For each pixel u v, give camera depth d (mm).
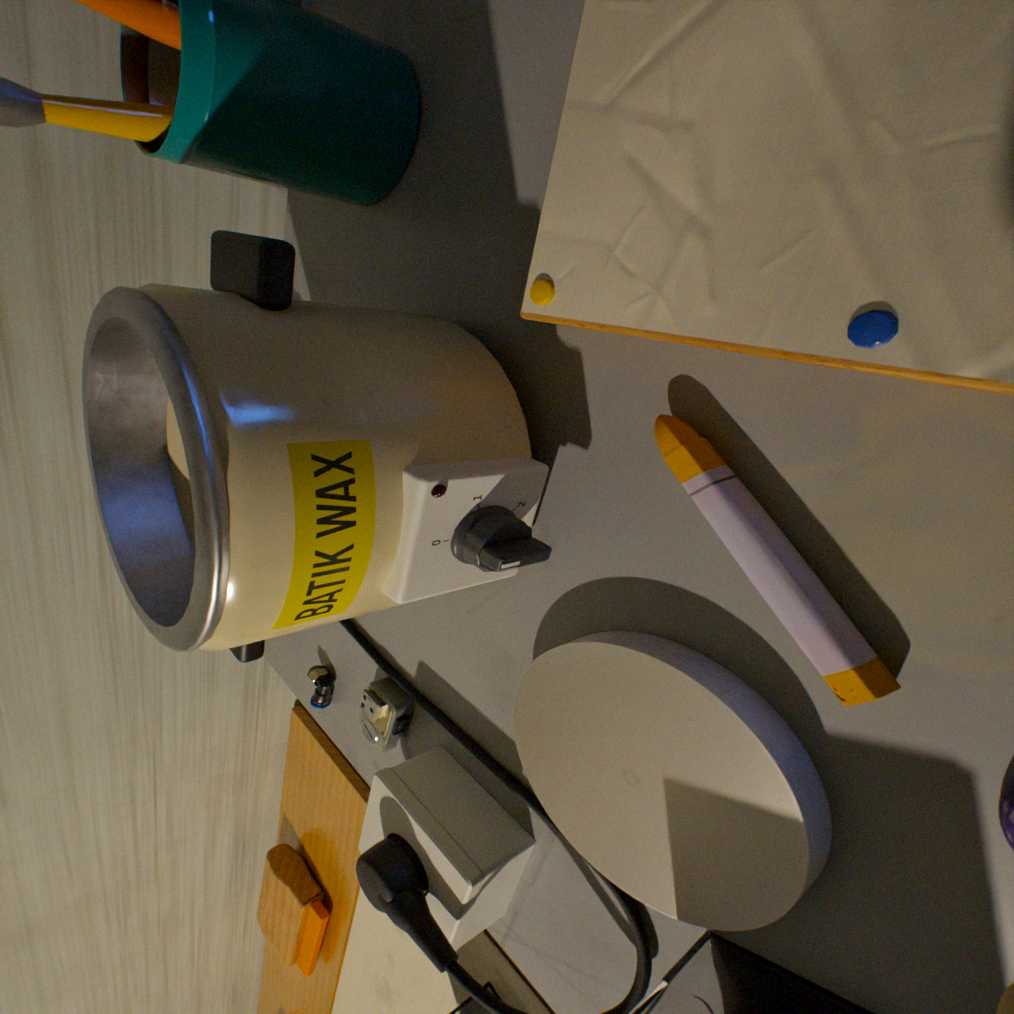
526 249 251
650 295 185
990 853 165
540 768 267
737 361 194
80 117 253
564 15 221
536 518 271
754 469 196
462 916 290
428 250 296
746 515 186
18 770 480
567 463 253
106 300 215
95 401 269
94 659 473
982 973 170
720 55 159
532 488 238
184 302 191
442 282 292
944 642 165
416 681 366
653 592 231
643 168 180
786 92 149
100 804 548
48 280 340
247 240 203
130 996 721
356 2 307
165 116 266
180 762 583
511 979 420
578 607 261
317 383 193
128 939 667
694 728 206
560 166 201
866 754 184
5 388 352
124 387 271
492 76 250
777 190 154
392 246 317
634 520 233
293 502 184
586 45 187
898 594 171
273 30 238
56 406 372
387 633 382
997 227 125
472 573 242
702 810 209
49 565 417
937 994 180
